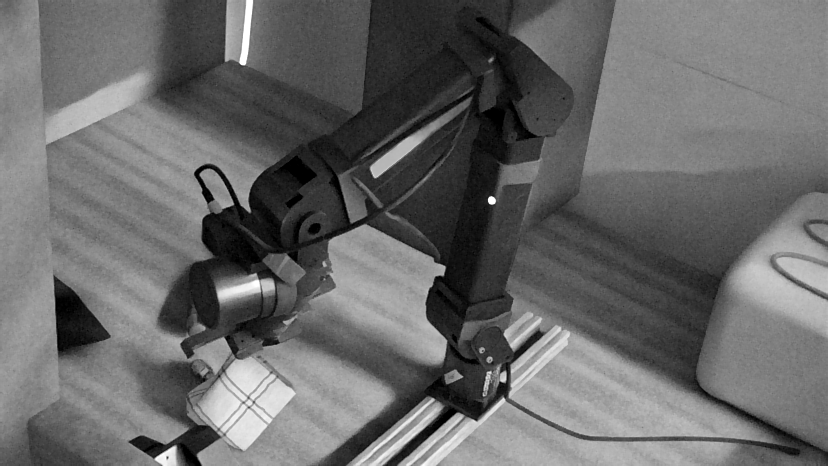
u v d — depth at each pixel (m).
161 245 1.718
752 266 1.482
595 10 1.713
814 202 1.605
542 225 1.841
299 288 1.239
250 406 1.423
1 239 0.401
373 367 1.561
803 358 1.459
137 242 1.718
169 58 2.034
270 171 1.218
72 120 1.917
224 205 1.806
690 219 1.826
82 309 1.593
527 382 1.566
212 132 1.959
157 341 1.562
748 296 1.471
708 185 1.789
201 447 0.855
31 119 0.392
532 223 1.820
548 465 1.455
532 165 1.328
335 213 1.213
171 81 2.059
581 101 1.791
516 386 1.544
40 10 1.785
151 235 1.734
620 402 1.552
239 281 1.205
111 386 1.491
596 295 1.720
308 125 2.002
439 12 1.585
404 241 1.769
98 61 1.912
